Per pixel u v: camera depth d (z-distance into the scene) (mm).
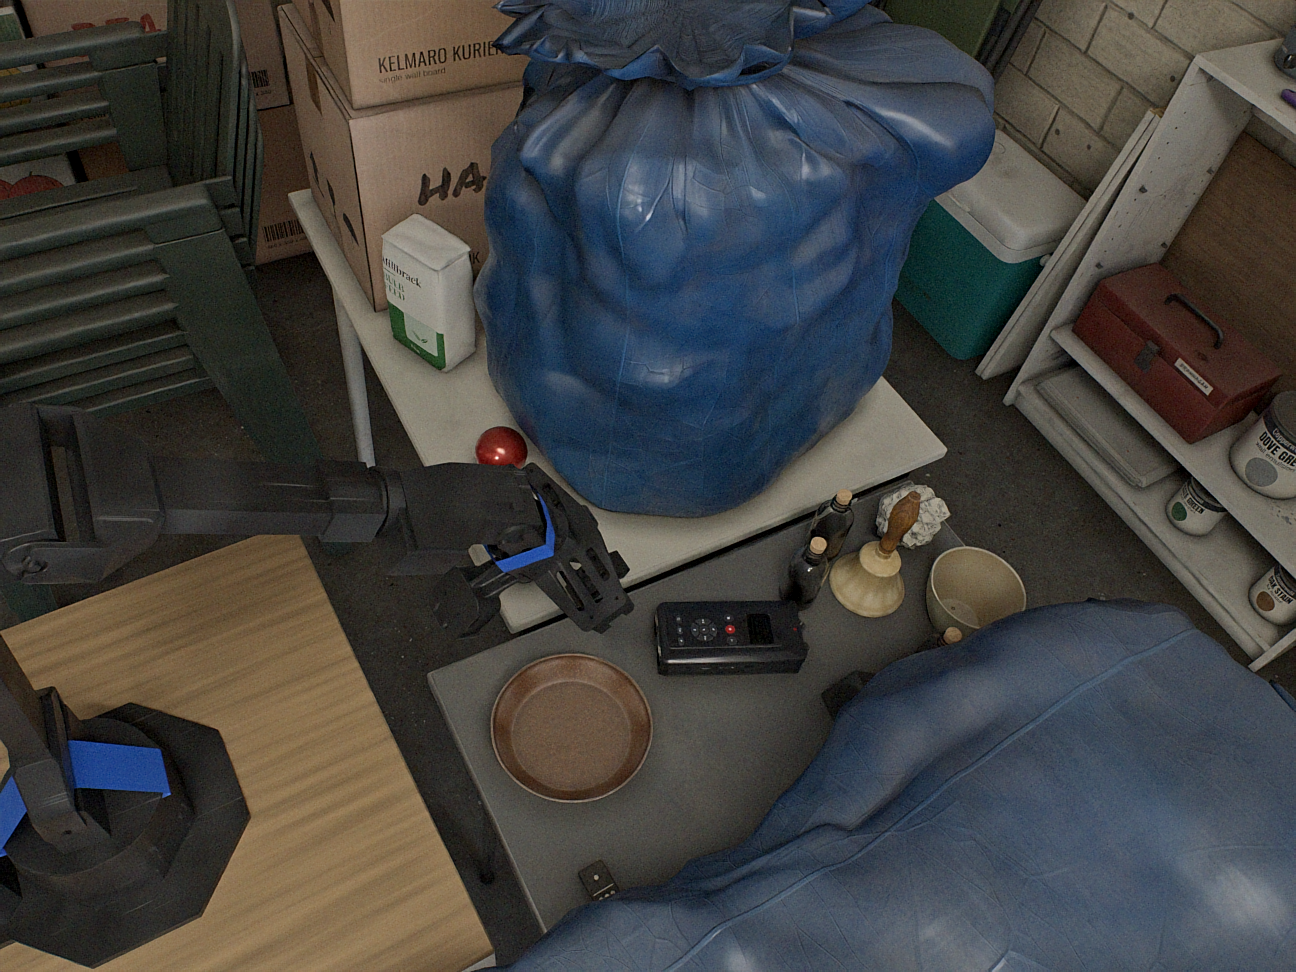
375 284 1234
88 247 1234
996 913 615
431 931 766
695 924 630
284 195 2220
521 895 1518
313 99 1163
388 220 1171
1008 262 2136
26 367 1384
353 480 600
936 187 921
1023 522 2096
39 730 617
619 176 787
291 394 1522
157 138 1586
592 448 1031
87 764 683
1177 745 708
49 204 1528
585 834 860
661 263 824
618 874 842
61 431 524
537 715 919
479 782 878
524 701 925
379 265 1215
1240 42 1816
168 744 823
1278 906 627
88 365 1420
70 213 1194
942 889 633
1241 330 2003
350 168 1111
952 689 756
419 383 1204
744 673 964
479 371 1227
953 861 645
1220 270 2001
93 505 484
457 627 758
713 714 944
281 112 2067
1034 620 787
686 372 937
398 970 745
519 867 836
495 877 1530
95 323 1297
